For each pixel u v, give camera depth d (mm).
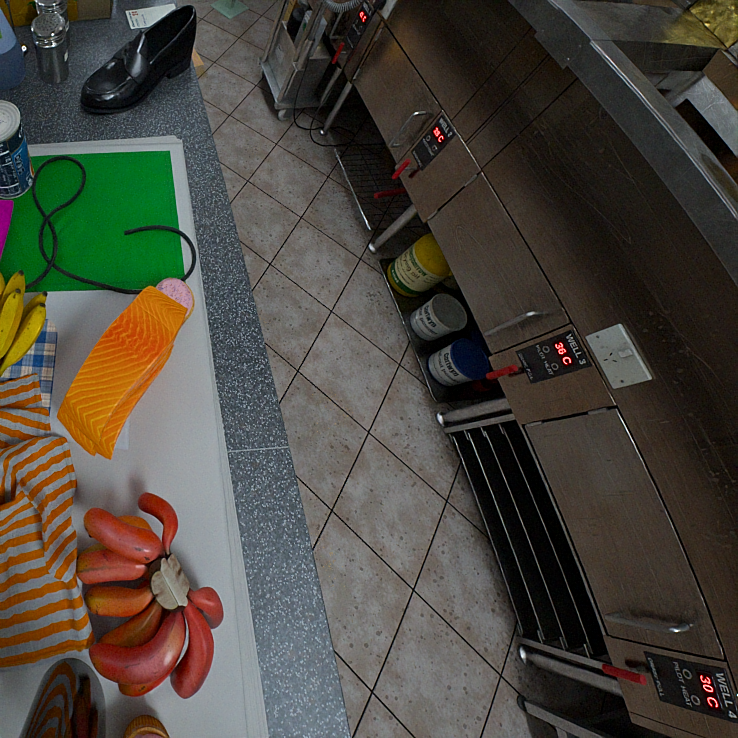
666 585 614
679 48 701
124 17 843
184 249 558
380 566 1070
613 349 707
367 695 948
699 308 570
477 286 1028
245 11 2315
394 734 907
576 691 893
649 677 628
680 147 576
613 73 670
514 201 909
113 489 427
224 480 425
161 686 350
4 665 363
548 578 897
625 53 715
